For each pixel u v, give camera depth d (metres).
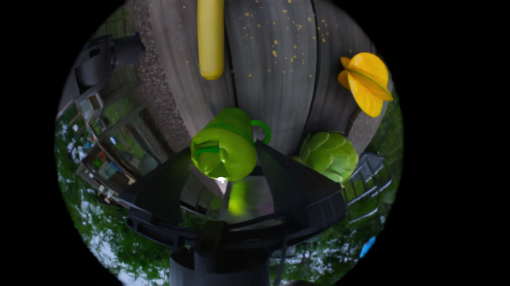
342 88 0.077
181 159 0.091
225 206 0.188
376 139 0.459
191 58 0.109
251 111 0.153
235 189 0.212
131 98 1.063
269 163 0.074
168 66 0.119
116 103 1.201
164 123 1.297
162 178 0.064
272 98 0.130
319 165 0.097
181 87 0.145
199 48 0.070
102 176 0.665
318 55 0.067
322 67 0.074
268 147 0.082
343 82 0.060
